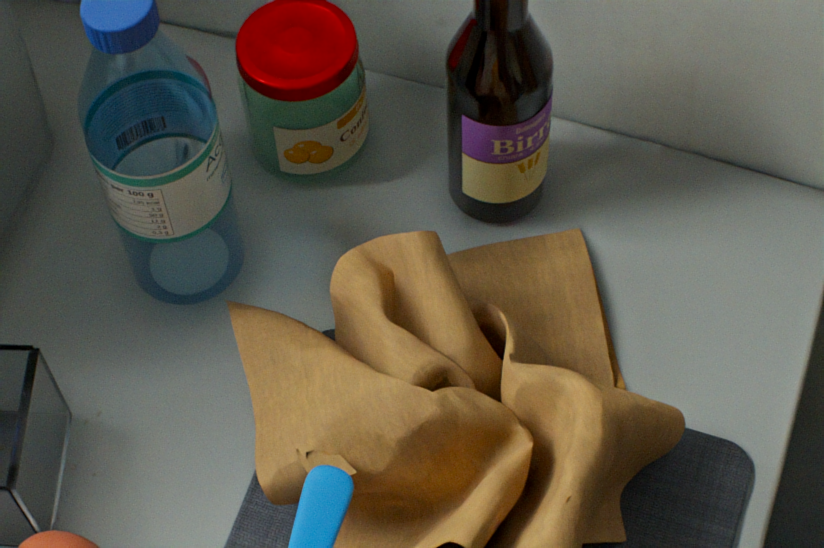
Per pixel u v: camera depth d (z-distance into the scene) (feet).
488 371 2.570
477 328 2.579
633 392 2.543
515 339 2.547
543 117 2.624
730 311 2.779
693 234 2.848
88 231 2.909
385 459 2.443
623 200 2.884
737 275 2.809
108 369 2.787
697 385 2.722
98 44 2.241
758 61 2.644
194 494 2.680
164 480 2.694
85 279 2.866
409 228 2.878
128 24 2.201
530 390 2.499
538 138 2.665
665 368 2.738
